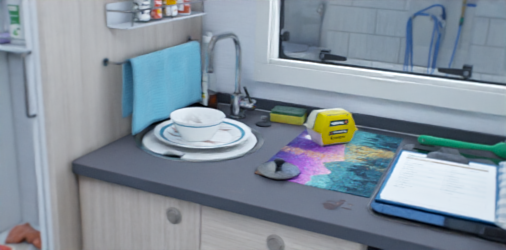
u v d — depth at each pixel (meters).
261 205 1.102
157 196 1.223
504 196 1.122
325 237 1.077
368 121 1.593
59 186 1.266
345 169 1.292
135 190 1.244
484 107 1.439
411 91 1.505
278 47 1.708
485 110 1.440
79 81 1.274
